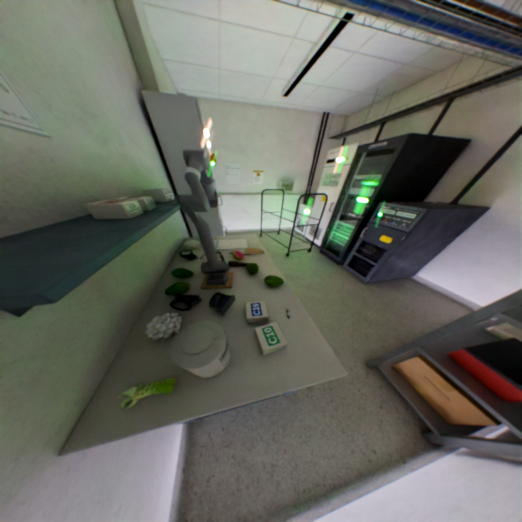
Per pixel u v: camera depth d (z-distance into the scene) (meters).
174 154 1.013
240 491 0.631
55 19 0.406
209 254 0.594
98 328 0.388
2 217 0.251
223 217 3.409
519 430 0.489
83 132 0.437
